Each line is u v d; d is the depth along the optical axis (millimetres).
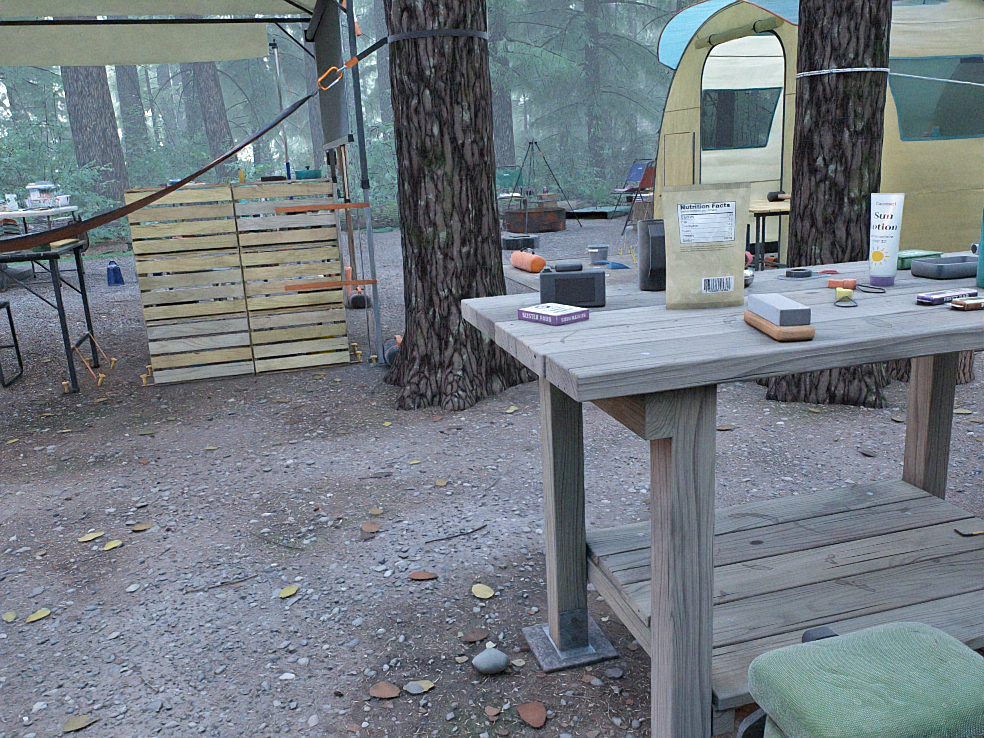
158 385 4215
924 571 1572
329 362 4412
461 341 3631
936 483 1953
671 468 1138
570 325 1337
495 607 1978
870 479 2616
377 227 13803
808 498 1921
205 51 5968
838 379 3357
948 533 1717
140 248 4035
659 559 1211
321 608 2024
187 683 1751
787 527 1781
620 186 20544
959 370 3534
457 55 3409
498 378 3798
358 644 1864
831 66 3101
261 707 1663
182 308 4151
